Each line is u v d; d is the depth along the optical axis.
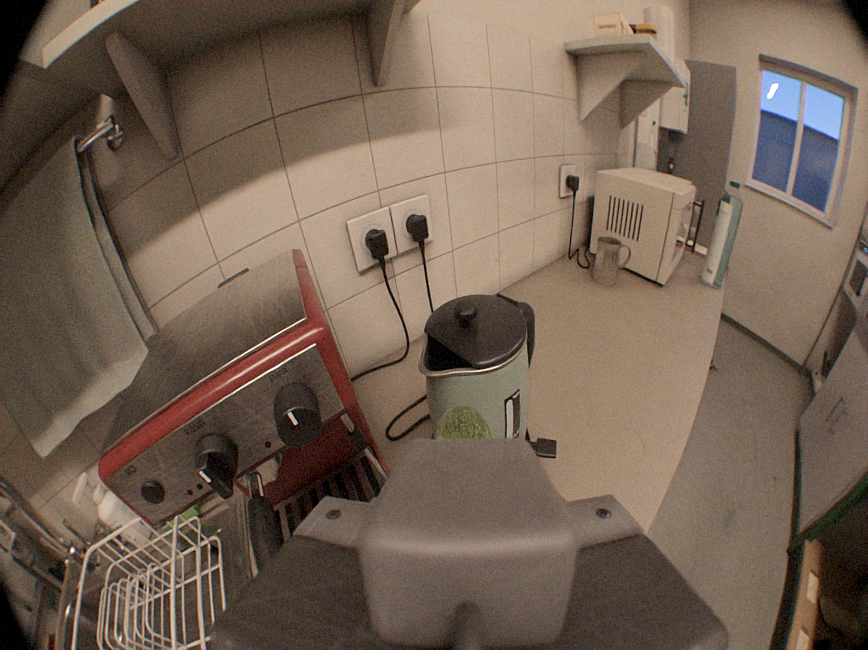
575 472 0.340
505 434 0.269
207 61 0.186
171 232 0.248
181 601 0.202
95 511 0.212
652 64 0.453
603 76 0.515
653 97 0.632
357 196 0.414
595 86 0.550
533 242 0.735
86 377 0.161
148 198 0.207
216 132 0.240
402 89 0.373
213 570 0.256
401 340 0.594
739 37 0.667
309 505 0.306
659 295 0.625
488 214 0.598
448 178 0.501
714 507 0.818
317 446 0.318
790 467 0.703
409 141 0.424
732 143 1.158
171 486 0.106
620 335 0.532
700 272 0.699
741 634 0.372
